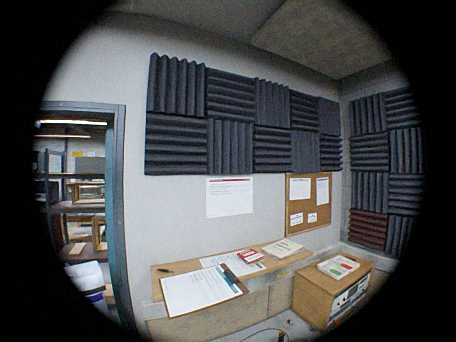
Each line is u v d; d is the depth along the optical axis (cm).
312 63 110.8
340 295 88.2
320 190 131.6
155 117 78.7
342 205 144.7
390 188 107.7
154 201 82.0
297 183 120.9
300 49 97.0
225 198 97.5
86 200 204.6
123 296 72.3
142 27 80.1
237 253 89.8
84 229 428.8
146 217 80.1
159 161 79.7
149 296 78.6
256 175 107.5
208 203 93.1
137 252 77.6
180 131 83.9
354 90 134.7
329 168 131.5
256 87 104.3
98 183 202.7
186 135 87.6
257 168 102.1
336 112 138.0
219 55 98.6
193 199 90.2
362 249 124.2
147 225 80.2
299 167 117.7
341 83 145.2
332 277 98.3
